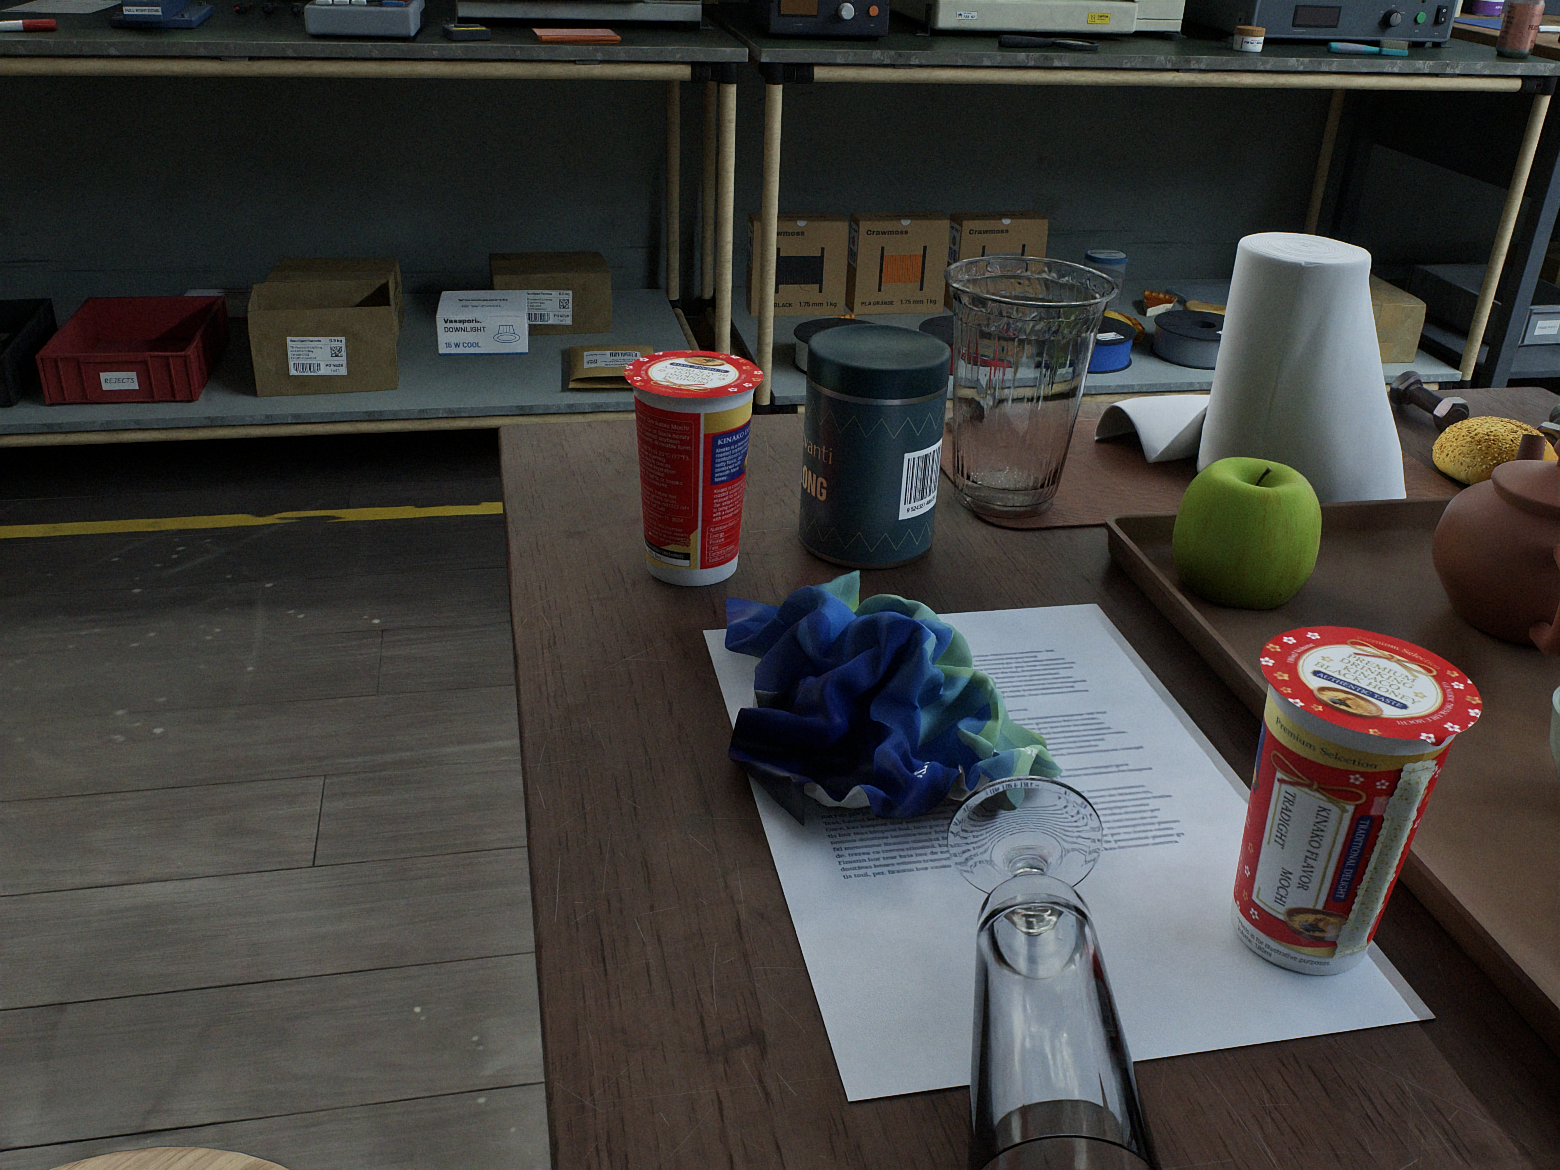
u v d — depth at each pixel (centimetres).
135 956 149.5
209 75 218.2
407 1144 129.7
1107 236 342.7
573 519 79.9
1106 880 53.7
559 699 63.4
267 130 292.4
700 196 317.7
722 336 255.3
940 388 72.5
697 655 67.3
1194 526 71.9
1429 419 100.3
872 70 238.5
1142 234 344.3
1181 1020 47.3
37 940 151.0
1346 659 47.5
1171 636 70.8
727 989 47.9
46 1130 129.3
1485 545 68.7
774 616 65.1
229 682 197.6
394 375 256.0
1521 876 54.3
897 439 72.3
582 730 61.3
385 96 294.0
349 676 200.3
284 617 214.3
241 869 162.7
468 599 221.6
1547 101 266.9
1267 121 337.1
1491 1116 44.3
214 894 158.7
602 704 63.2
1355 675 46.6
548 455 87.9
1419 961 50.5
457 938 154.1
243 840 167.3
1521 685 67.2
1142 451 92.2
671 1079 44.3
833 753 59.7
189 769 179.2
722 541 72.6
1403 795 45.0
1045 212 336.5
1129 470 89.2
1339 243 82.9
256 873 162.2
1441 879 51.2
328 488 256.1
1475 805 58.4
